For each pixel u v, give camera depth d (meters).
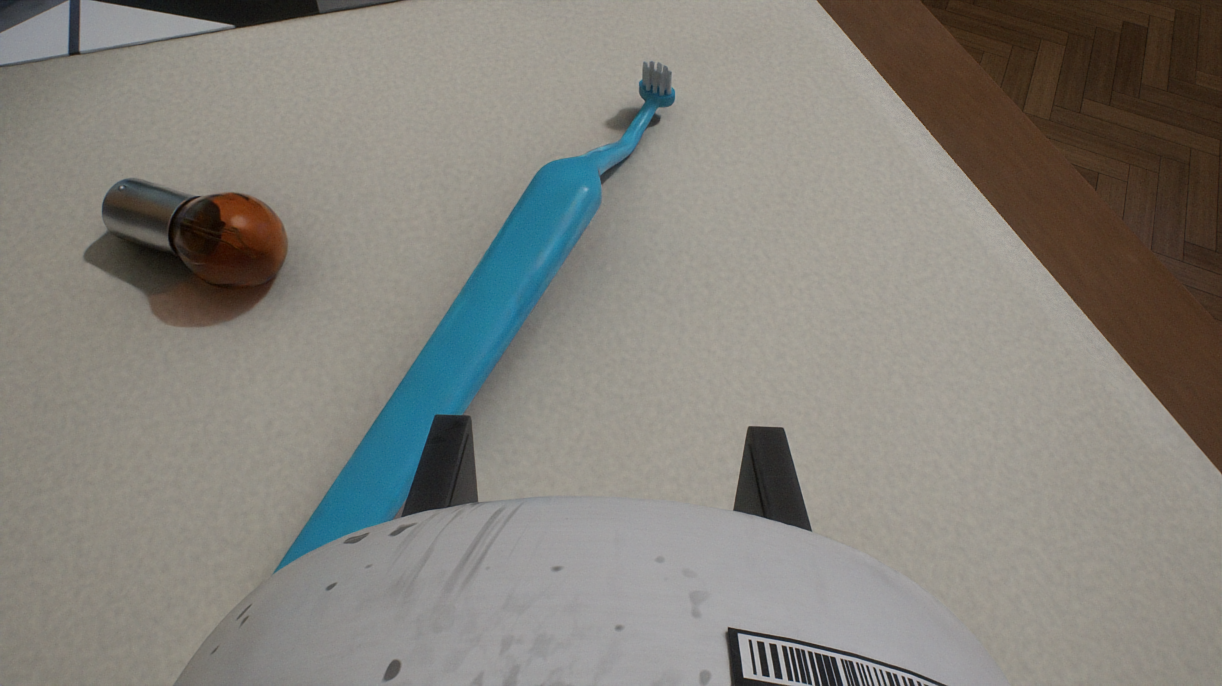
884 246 0.202
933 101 0.235
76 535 0.152
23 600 0.145
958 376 0.181
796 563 0.056
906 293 0.194
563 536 0.056
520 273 0.172
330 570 0.058
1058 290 0.196
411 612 0.051
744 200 0.209
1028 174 0.219
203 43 0.235
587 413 0.172
